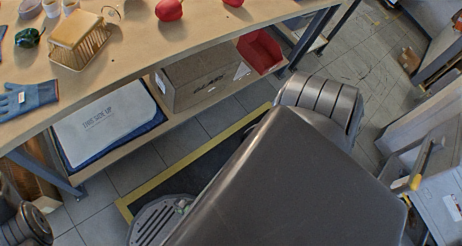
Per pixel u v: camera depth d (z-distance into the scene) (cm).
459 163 75.9
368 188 16.5
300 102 24.8
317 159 16.5
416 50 315.9
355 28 270.8
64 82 52.8
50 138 104.9
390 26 320.0
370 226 15.0
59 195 107.4
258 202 14.0
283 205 14.3
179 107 124.9
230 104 166.1
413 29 362.2
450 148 91.9
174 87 106.0
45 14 60.8
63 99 50.8
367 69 234.2
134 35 65.3
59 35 49.3
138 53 62.6
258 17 83.2
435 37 341.5
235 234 12.8
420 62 290.9
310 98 24.5
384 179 149.6
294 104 25.1
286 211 14.1
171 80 106.0
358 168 17.1
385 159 170.8
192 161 140.7
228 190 13.9
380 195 16.5
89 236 104.7
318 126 20.8
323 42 197.7
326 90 24.4
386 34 297.7
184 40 68.9
